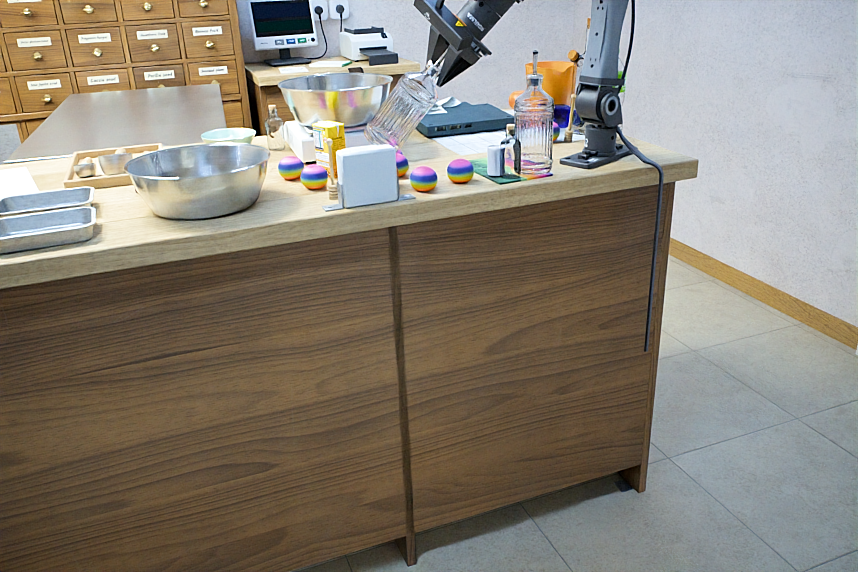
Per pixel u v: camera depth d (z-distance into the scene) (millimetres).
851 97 2381
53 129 2069
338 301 1389
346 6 3302
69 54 2681
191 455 1390
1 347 1195
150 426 1339
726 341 2614
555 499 1889
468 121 1811
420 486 1623
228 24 2840
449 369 1539
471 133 1825
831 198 2519
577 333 1632
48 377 1240
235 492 1454
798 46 2534
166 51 2795
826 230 2561
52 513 1329
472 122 1808
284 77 2889
